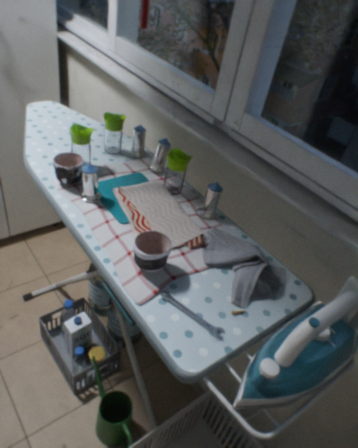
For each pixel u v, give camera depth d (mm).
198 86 978
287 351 548
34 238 2007
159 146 996
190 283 740
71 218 838
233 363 1222
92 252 768
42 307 1682
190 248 819
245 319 692
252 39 801
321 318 553
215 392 592
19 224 1896
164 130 1159
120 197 901
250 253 784
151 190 939
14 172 1708
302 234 845
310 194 807
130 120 1305
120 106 1333
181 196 966
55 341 1559
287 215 864
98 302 1627
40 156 1015
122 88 1287
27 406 1351
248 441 1286
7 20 1337
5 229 1864
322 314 560
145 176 1014
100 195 902
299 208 770
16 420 1310
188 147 1087
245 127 888
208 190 871
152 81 1126
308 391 608
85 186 869
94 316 1560
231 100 899
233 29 834
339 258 785
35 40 1430
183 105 1042
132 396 1434
